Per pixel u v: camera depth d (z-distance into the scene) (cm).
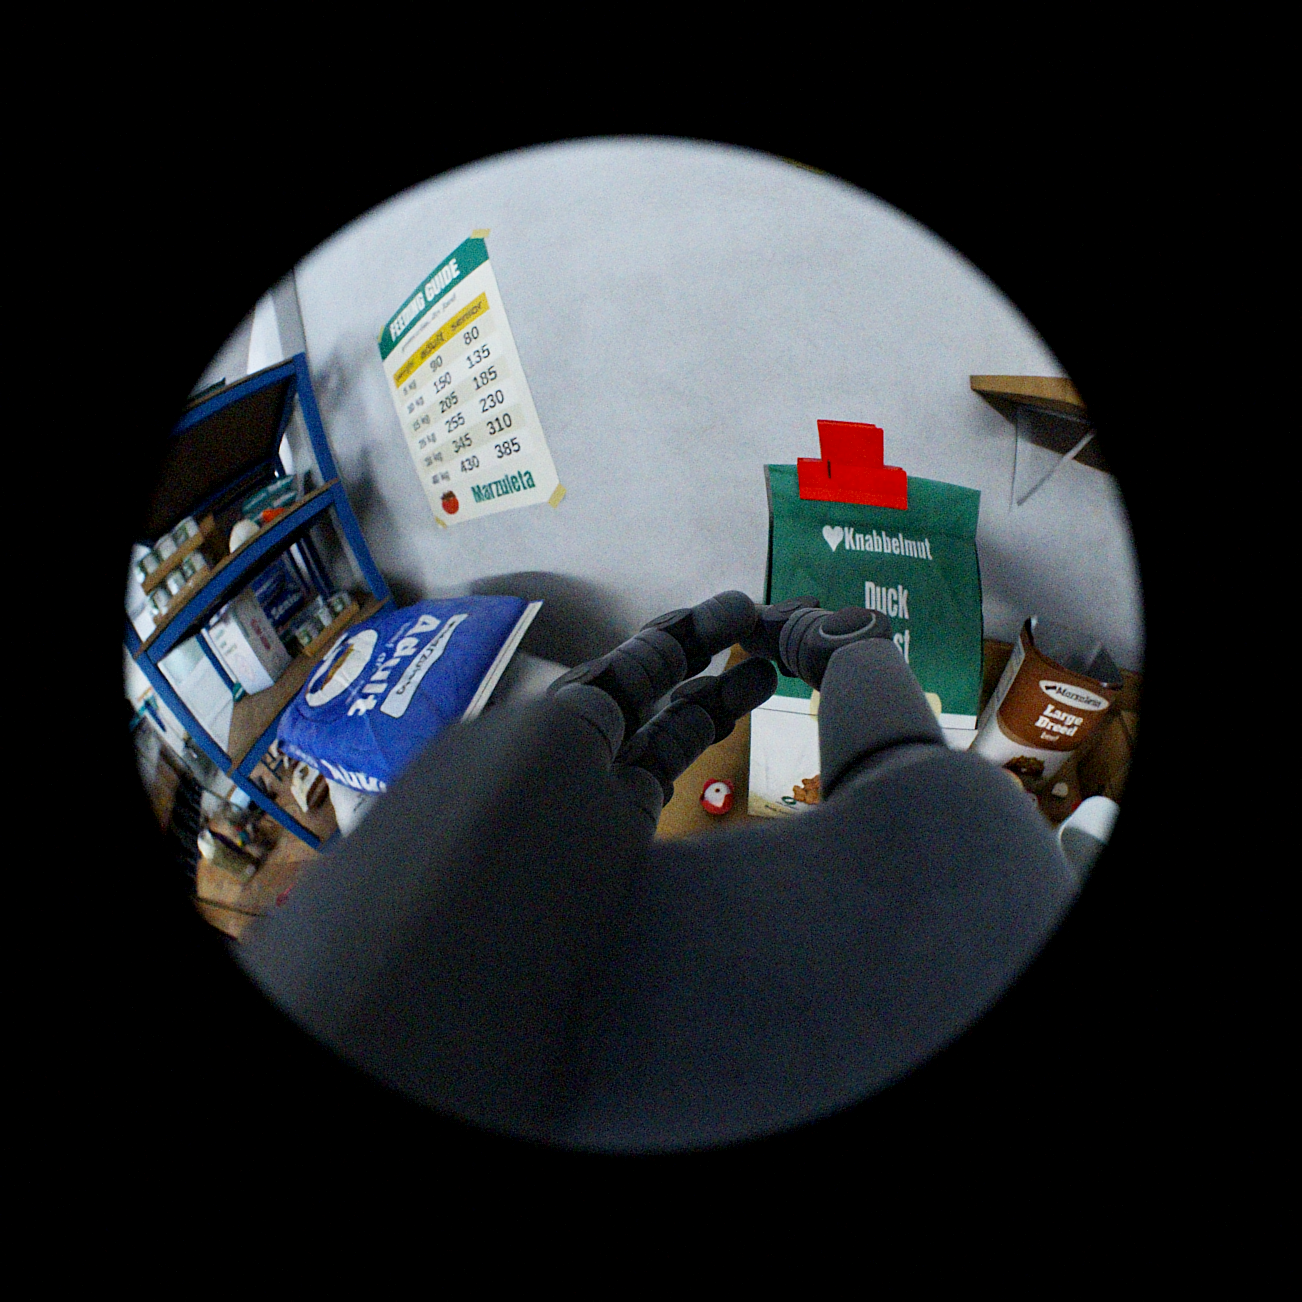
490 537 71.3
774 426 35.1
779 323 25.4
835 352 24.8
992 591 30.2
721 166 10.2
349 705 36.9
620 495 51.9
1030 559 23.7
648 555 57.0
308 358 53.0
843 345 23.7
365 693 38.1
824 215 11.6
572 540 62.0
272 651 70.2
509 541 69.5
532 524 63.7
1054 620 24.2
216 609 69.4
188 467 30.5
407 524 83.8
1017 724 20.9
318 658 70.0
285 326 37.1
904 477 18.9
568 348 37.6
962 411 20.3
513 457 54.8
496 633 47.8
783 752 26.5
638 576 60.7
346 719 35.1
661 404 39.5
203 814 132.3
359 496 88.4
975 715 17.4
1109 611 15.5
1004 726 22.8
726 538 48.8
